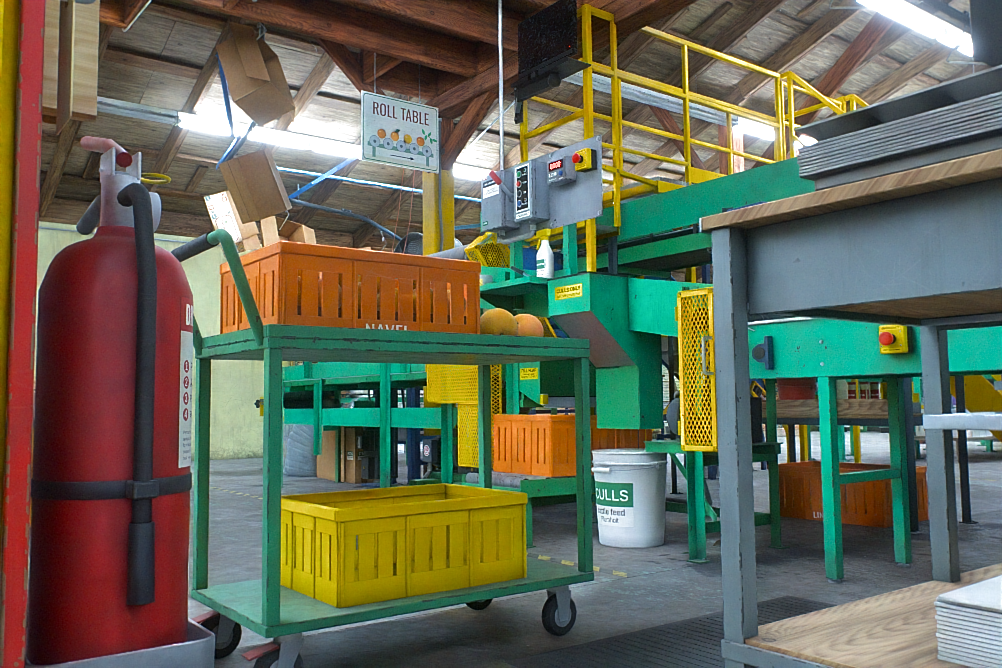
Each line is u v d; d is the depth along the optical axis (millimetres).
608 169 5056
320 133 8496
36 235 677
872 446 10501
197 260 9339
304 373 5749
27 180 676
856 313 1579
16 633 650
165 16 6663
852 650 1238
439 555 1920
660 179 5337
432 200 6731
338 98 8004
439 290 1969
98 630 711
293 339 1697
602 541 3456
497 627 2195
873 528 3810
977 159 1045
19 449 660
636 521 3370
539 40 5159
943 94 1113
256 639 2108
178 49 7024
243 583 2031
